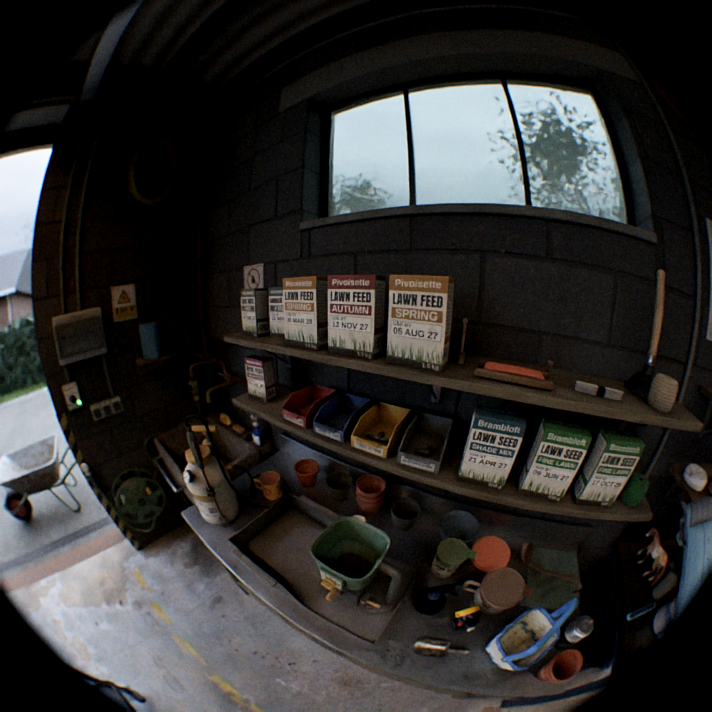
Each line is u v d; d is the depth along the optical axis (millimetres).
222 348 1375
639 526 330
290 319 693
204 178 1136
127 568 815
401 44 407
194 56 516
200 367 1510
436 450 650
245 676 418
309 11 361
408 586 533
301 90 682
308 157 796
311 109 715
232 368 1359
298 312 668
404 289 499
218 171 1087
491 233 548
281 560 628
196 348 1465
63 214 520
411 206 629
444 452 615
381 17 347
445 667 247
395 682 454
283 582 546
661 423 213
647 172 191
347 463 1016
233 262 1148
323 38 515
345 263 812
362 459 645
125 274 962
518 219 496
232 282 1185
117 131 556
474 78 436
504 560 545
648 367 307
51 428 1888
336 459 1042
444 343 488
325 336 687
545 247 478
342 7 351
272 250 979
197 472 683
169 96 682
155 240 1067
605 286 404
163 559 1026
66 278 653
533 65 255
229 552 625
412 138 664
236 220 1071
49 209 428
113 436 988
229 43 506
